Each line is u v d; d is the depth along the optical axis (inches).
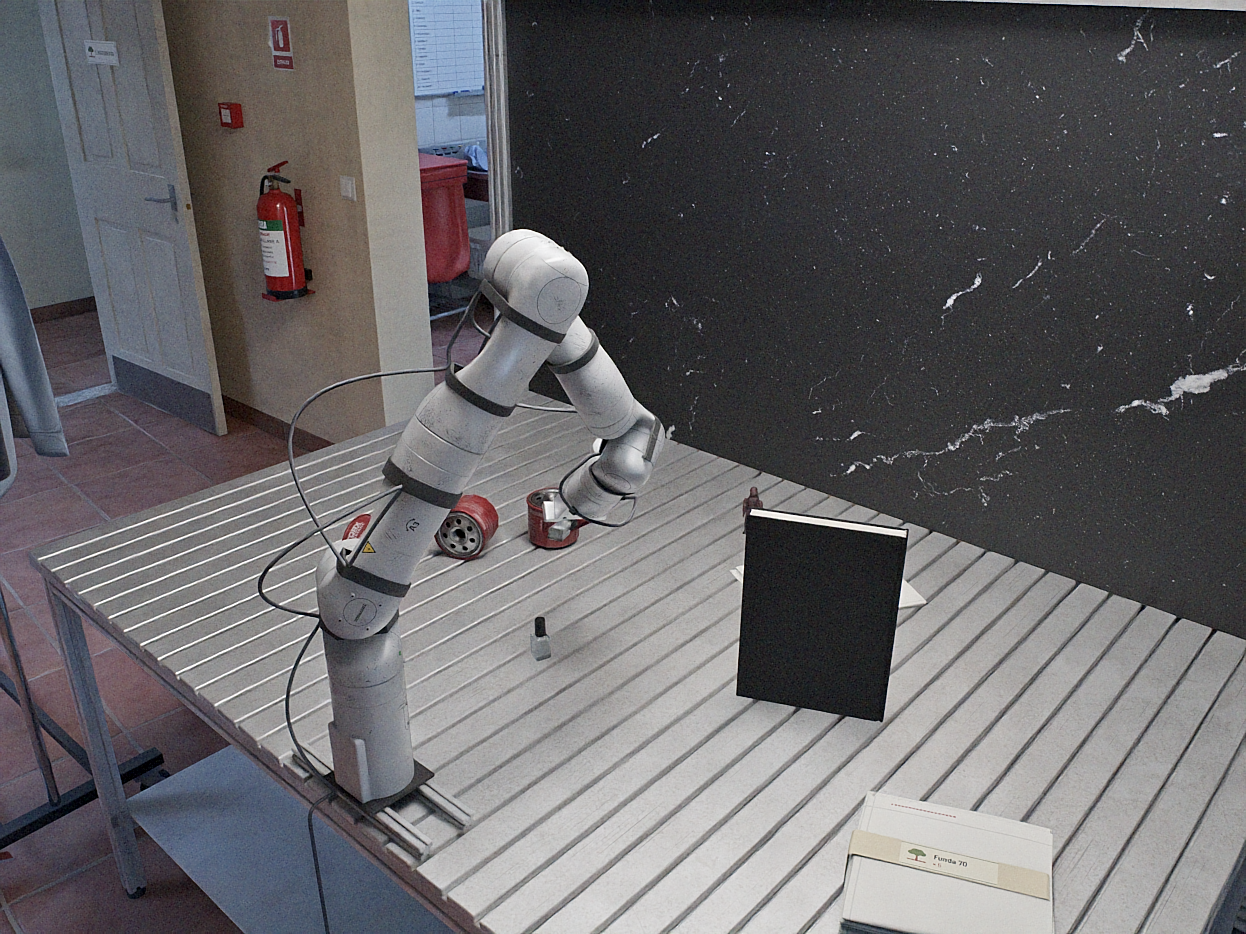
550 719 60.29
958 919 45.35
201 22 158.81
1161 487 68.74
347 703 50.47
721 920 47.45
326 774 54.37
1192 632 68.86
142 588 72.97
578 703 61.65
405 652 66.11
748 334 87.34
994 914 45.61
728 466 91.78
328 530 80.86
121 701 115.69
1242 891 71.35
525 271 44.03
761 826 52.79
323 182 151.48
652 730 59.50
